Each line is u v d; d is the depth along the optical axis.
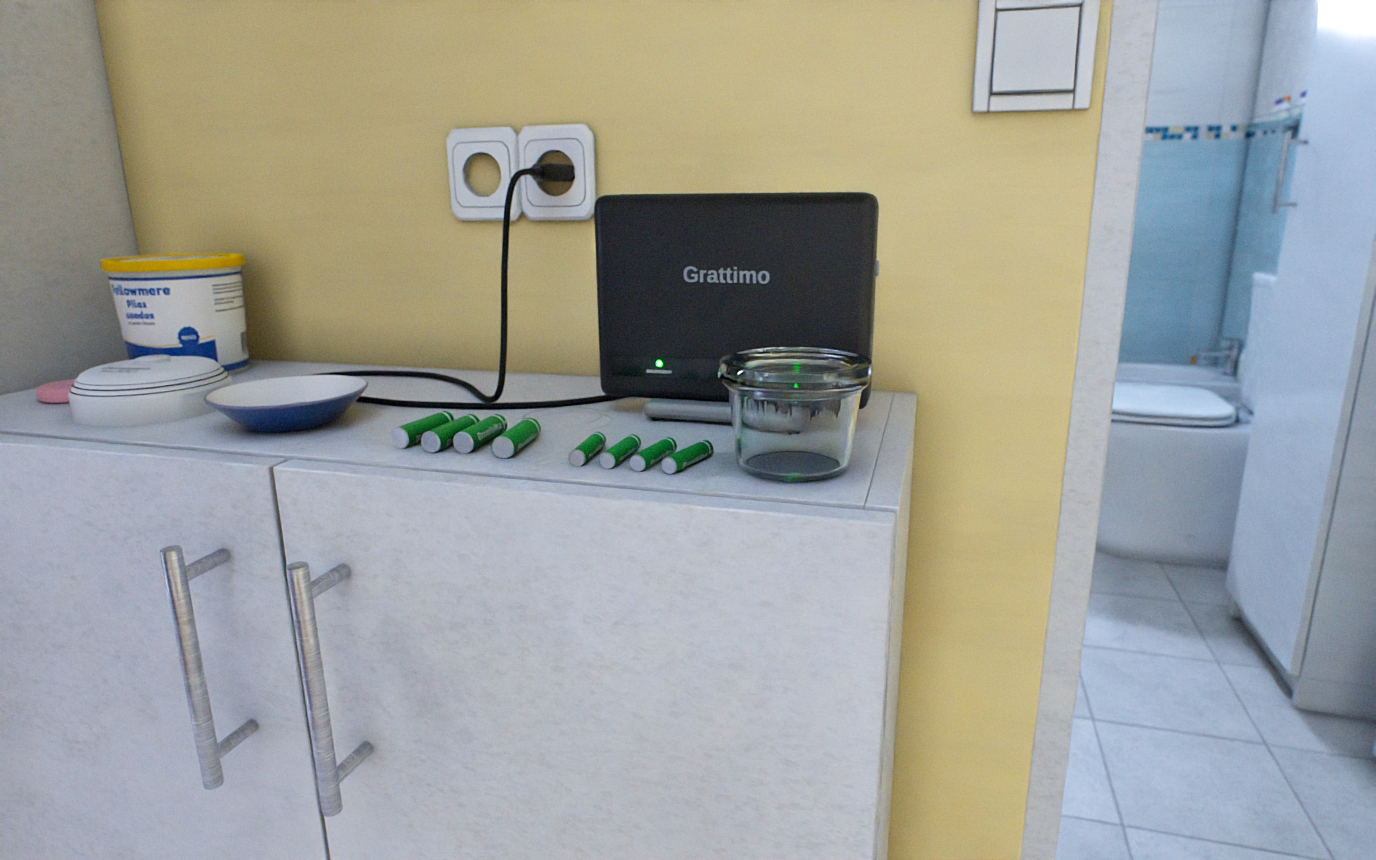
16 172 0.763
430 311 0.805
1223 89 2.981
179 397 0.627
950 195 0.650
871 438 0.562
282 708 0.570
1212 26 2.942
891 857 0.815
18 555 0.606
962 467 0.701
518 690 0.509
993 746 0.756
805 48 0.652
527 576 0.487
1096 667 1.837
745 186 0.692
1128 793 1.445
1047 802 0.756
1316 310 1.650
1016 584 0.713
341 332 0.839
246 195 0.830
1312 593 1.618
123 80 0.836
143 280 0.732
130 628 0.592
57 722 0.642
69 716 0.636
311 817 0.589
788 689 0.458
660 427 0.594
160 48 0.814
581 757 0.509
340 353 0.846
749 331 0.586
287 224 0.825
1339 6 1.629
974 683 0.746
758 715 0.467
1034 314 0.655
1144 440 2.257
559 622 0.488
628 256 0.597
